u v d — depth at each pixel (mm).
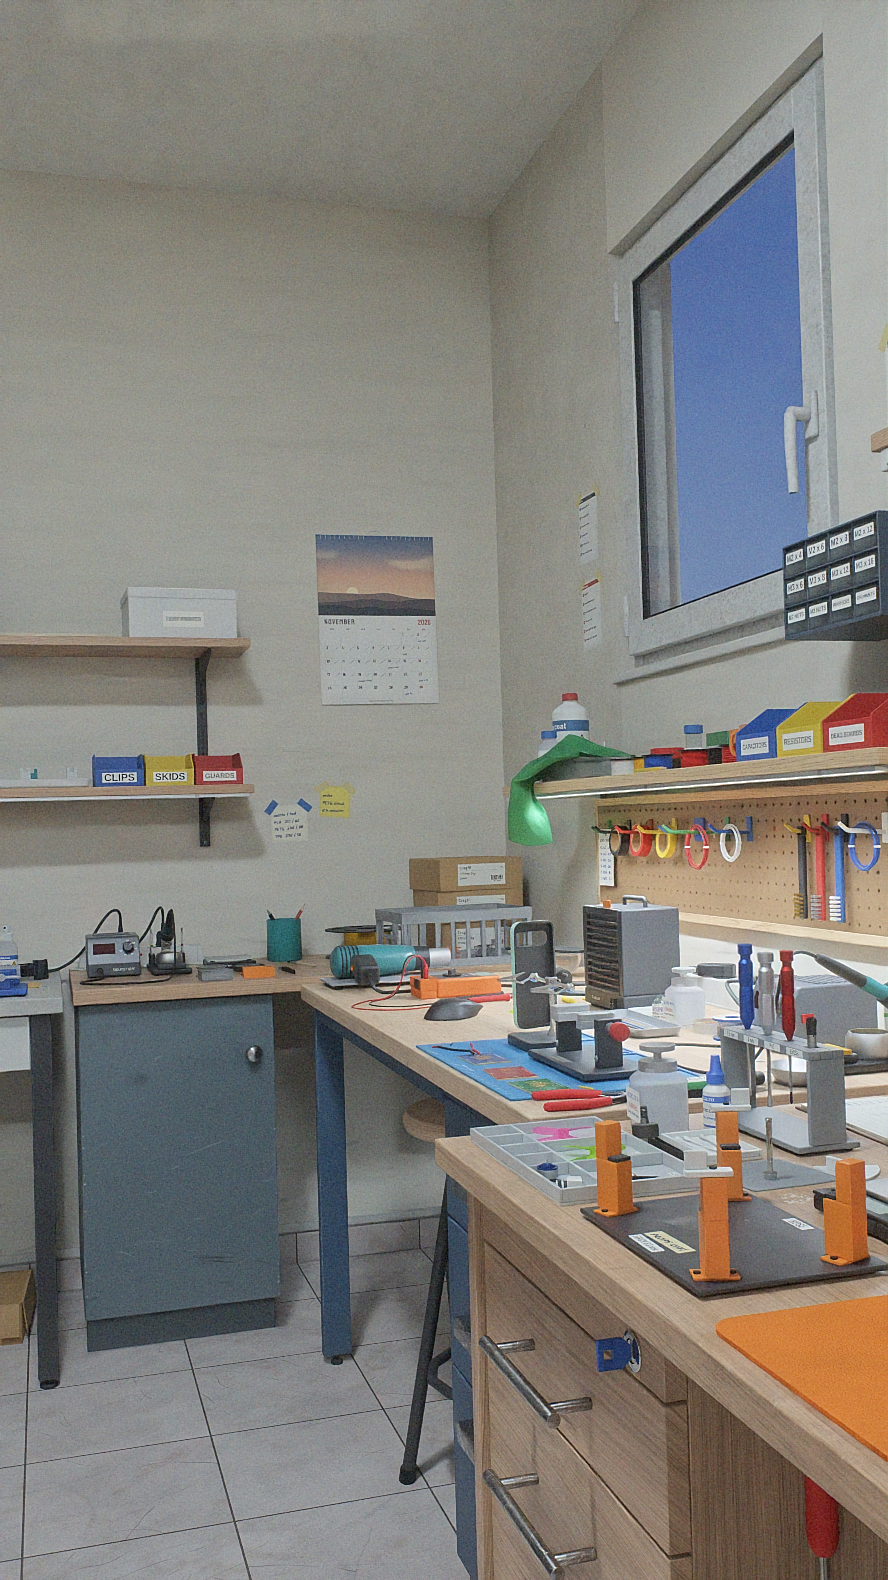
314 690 3339
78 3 2543
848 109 1948
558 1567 1023
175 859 3232
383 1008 2286
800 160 2080
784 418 2046
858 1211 904
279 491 3327
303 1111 3303
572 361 2968
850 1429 669
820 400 2041
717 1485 935
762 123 2185
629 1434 984
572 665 3006
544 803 3194
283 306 3342
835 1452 654
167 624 3043
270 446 3324
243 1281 2781
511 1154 1199
